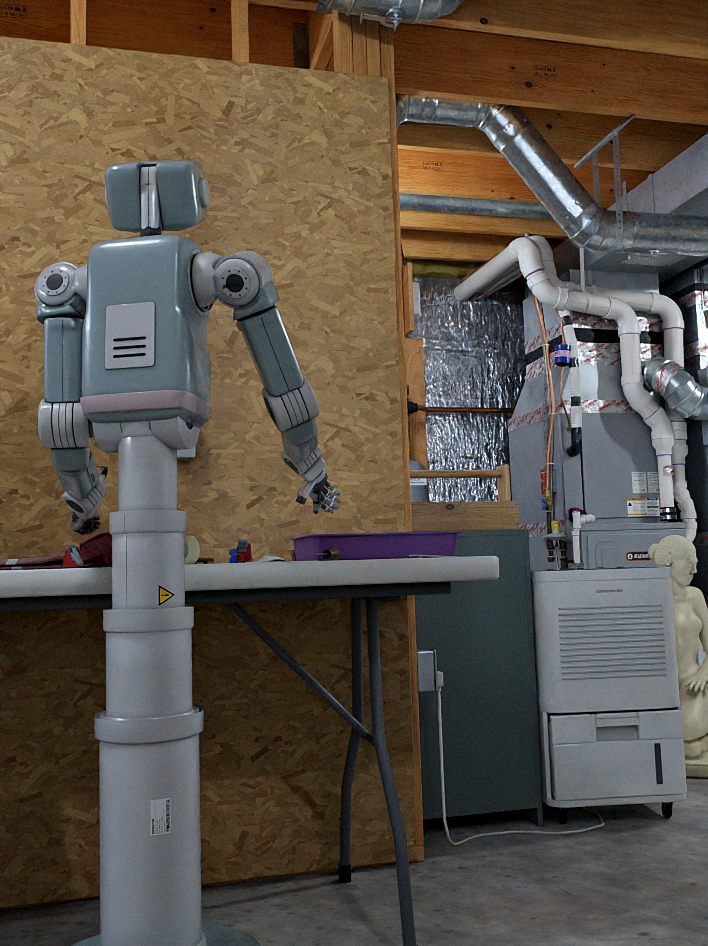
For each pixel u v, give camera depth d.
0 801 2.067
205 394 1.491
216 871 2.166
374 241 2.438
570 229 3.485
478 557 1.757
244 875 2.181
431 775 2.519
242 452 2.289
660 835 2.458
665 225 3.510
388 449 2.385
